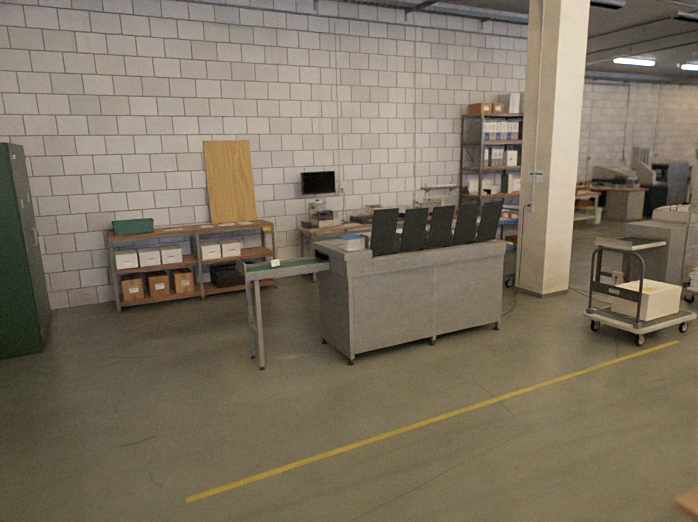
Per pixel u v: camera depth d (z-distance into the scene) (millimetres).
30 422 3397
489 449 2952
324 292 4480
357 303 4076
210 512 2490
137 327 5261
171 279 6389
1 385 3974
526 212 5939
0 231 4307
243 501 2563
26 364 4374
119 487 2698
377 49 7274
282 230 7120
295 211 7157
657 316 4550
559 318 5193
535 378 3850
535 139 5657
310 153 7097
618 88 15493
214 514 2475
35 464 2923
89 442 3137
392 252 4276
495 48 8259
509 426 3192
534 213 5830
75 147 5760
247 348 4605
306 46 6781
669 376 3824
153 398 3691
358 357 4335
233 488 2665
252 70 6510
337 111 7148
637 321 4295
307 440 3095
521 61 8558
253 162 6744
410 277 4275
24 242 4406
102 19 5641
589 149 15404
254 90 6570
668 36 10319
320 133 7117
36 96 5498
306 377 3972
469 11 7642
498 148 8101
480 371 3997
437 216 4324
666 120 16893
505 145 8694
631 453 2878
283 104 6784
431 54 7710
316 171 6969
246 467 2843
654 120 16599
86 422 3378
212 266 6659
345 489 2634
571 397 3542
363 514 2448
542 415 3313
